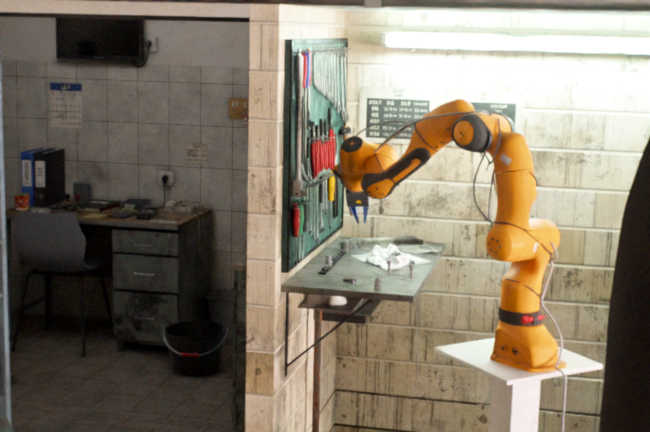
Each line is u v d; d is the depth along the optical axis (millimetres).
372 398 4264
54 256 6019
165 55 6404
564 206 3978
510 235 2923
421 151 3158
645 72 3839
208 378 5727
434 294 4140
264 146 3225
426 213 4096
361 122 4092
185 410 5242
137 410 5226
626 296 1206
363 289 3320
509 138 2983
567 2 1289
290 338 3517
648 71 3836
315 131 3584
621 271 1228
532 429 3088
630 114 3873
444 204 4075
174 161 6491
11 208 6782
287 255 3328
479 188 4036
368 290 3308
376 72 4051
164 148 6492
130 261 6016
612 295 1274
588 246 3982
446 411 4205
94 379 5665
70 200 6639
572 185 3959
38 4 3311
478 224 4059
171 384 5617
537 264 3013
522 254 2950
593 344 4036
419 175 4078
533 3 1299
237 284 4592
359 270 3580
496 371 2931
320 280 3424
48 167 6370
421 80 4019
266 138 3220
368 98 4071
